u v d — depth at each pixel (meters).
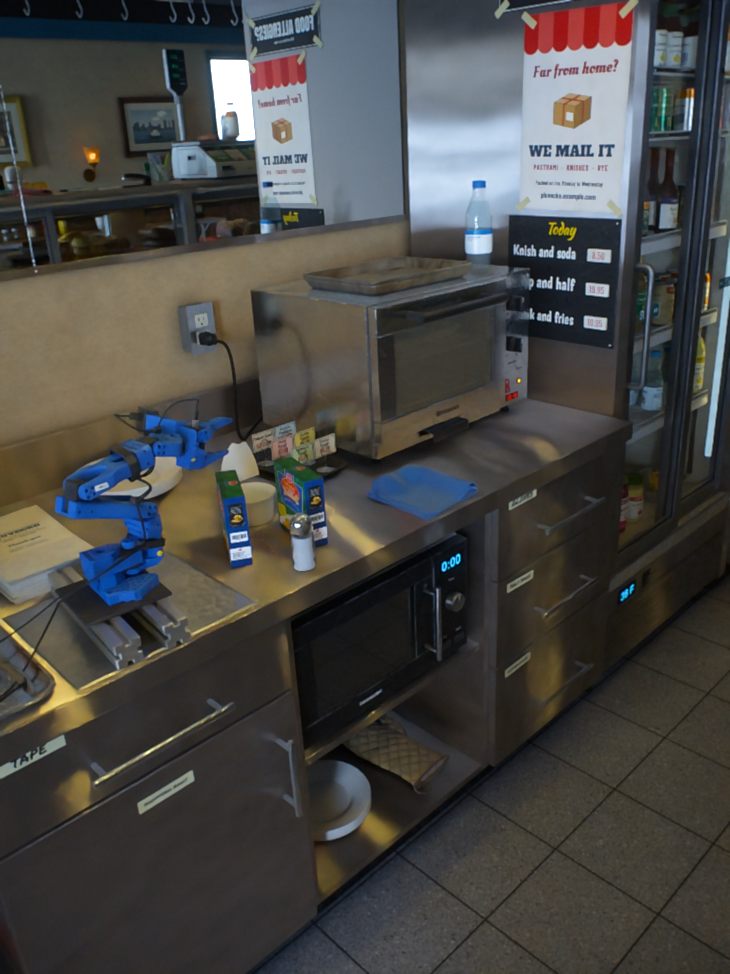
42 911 1.167
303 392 1.866
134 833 1.252
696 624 2.772
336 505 1.621
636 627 2.477
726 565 3.071
